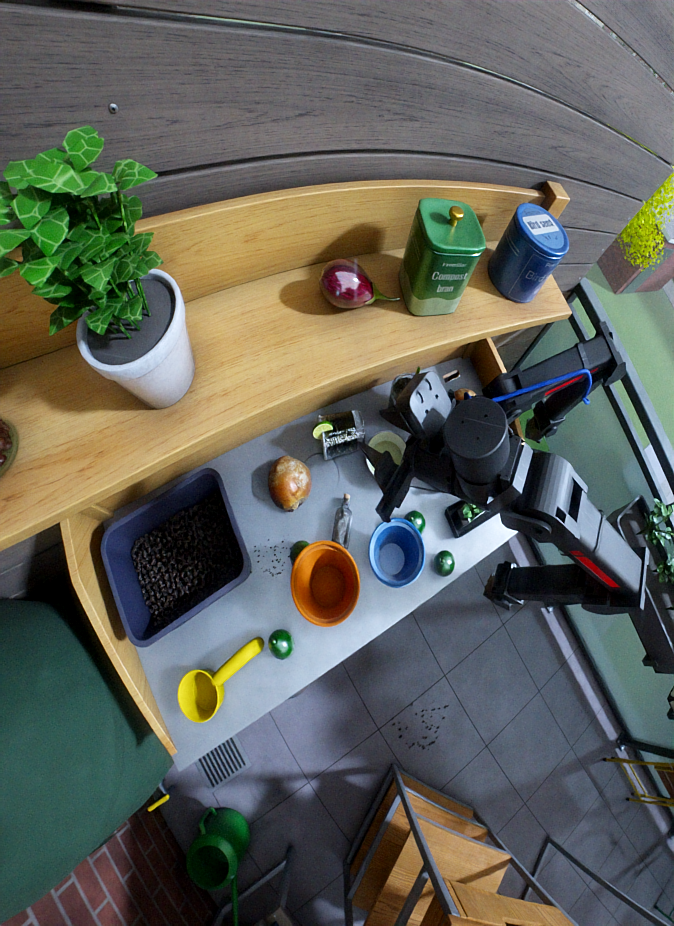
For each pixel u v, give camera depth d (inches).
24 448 5.25
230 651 17.78
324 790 39.13
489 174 19.12
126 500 14.74
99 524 13.08
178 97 5.42
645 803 71.56
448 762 52.42
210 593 16.96
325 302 15.45
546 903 27.87
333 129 10.67
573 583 22.12
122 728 12.09
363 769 44.07
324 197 12.56
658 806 73.32
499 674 63.74
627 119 19.72
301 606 19.35
